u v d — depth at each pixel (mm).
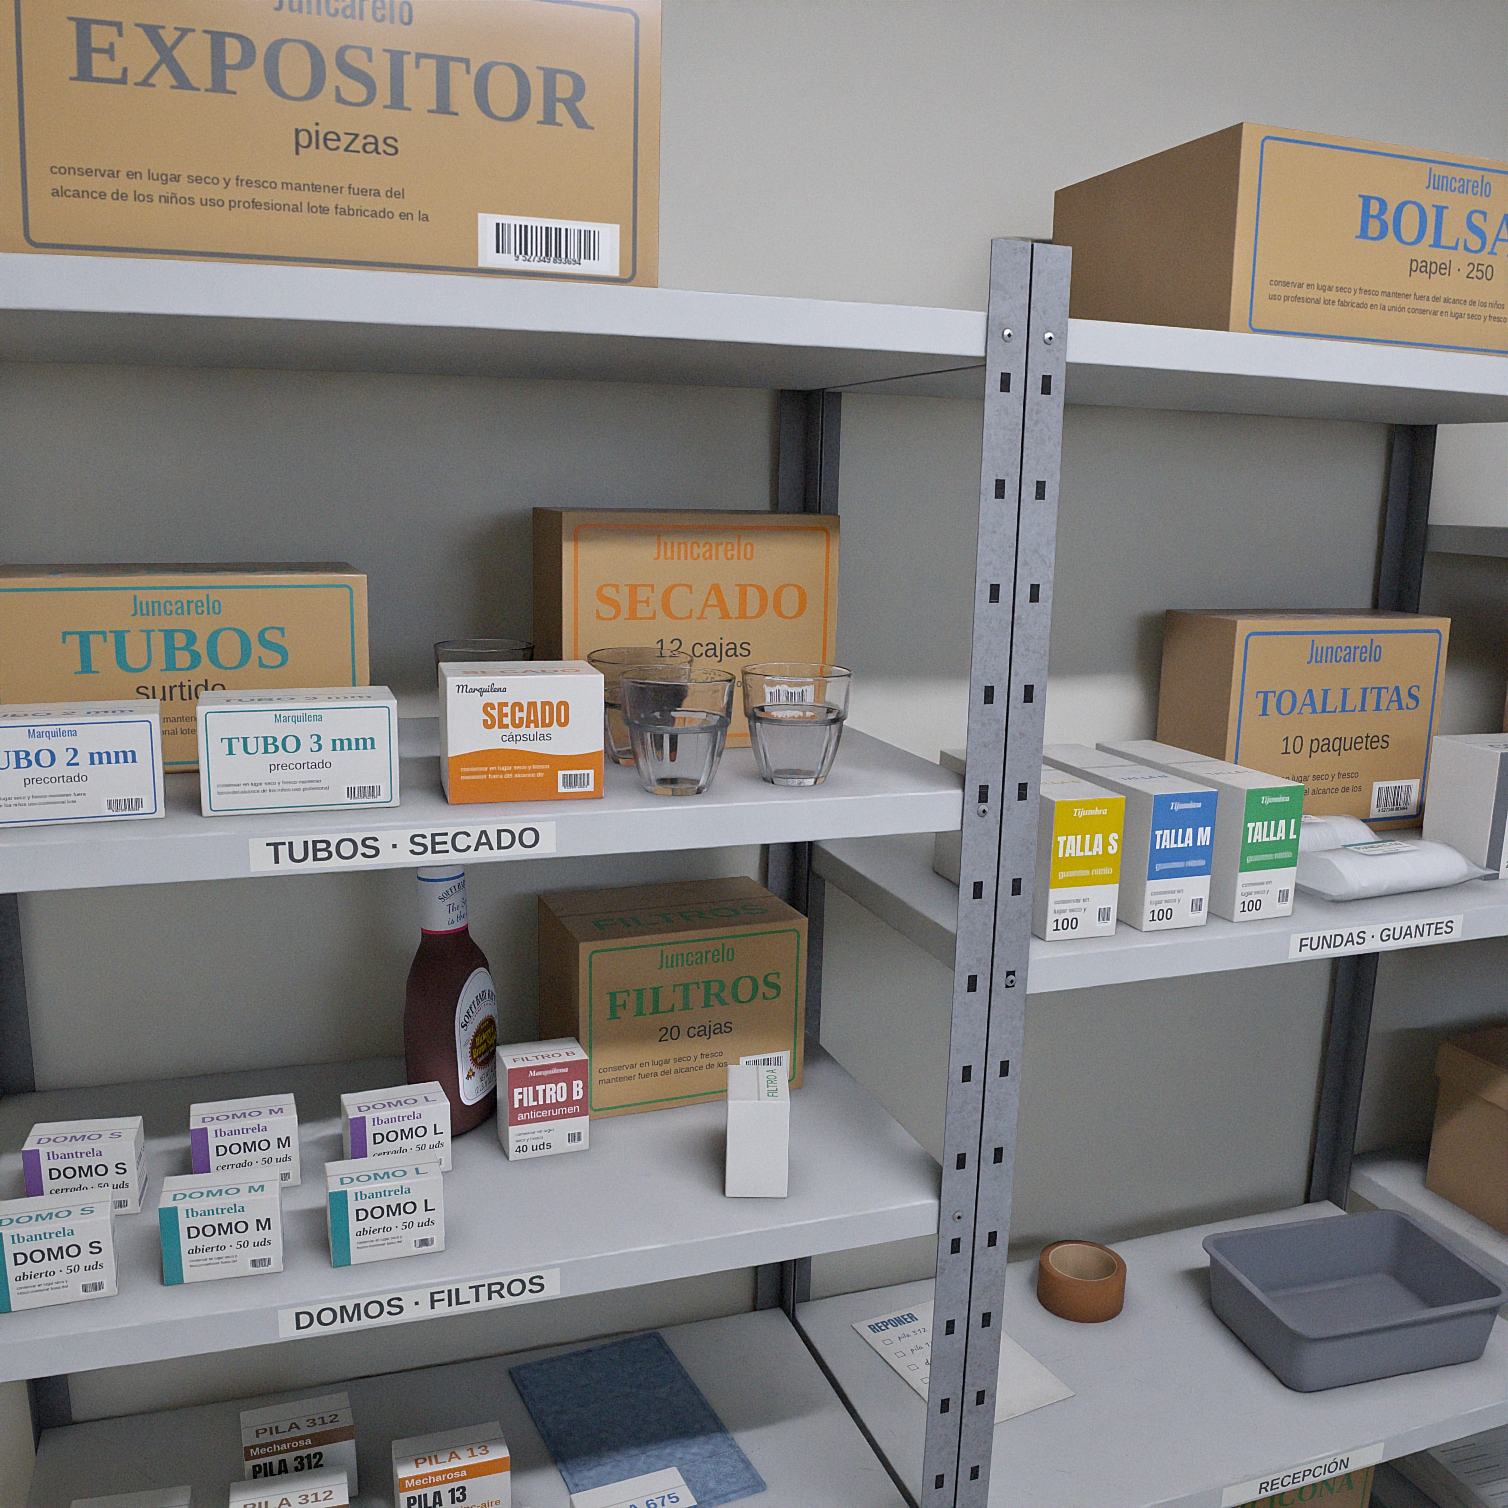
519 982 1411
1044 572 1028
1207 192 1116
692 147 1308
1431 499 1682
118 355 1079
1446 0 1555
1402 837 1505
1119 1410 1394
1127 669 1581
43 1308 924
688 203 1317
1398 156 1115
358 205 873
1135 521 1547
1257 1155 1793
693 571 1149
